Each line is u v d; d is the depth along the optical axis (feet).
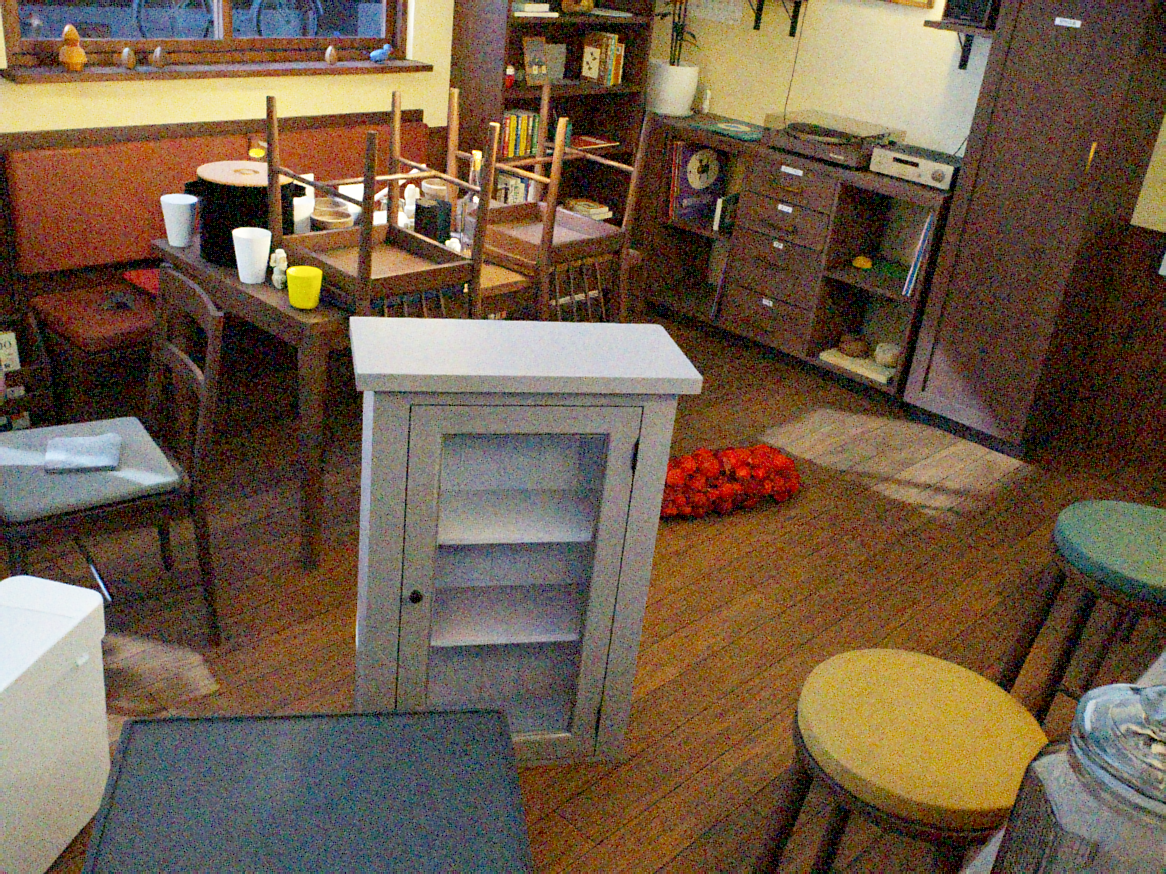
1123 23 11.563
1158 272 13.234
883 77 14.920
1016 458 13.643
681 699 8.845
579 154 11.008
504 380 6.561
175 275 8.478
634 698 8.793
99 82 11.083
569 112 15.811
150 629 8.918
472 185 9.421
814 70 15.561
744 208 15.193
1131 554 6.555
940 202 13.300
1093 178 12.080
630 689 7.893
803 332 15.035
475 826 5.546
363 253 8.691
